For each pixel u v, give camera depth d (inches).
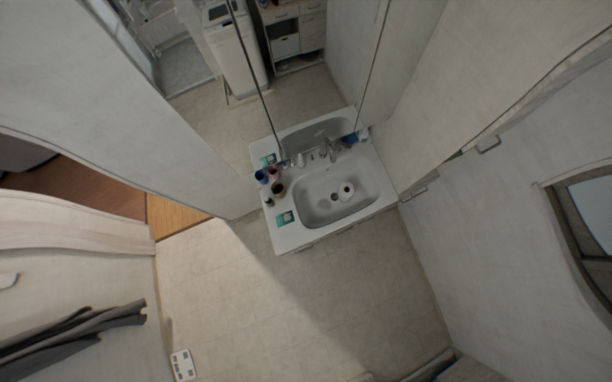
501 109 16.23
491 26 13.91
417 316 62.69
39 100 12.31
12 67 10.38
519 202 26.26
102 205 76.64
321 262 69.29
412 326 61.71
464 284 45.64
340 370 57.96
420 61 24.94
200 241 71.83
